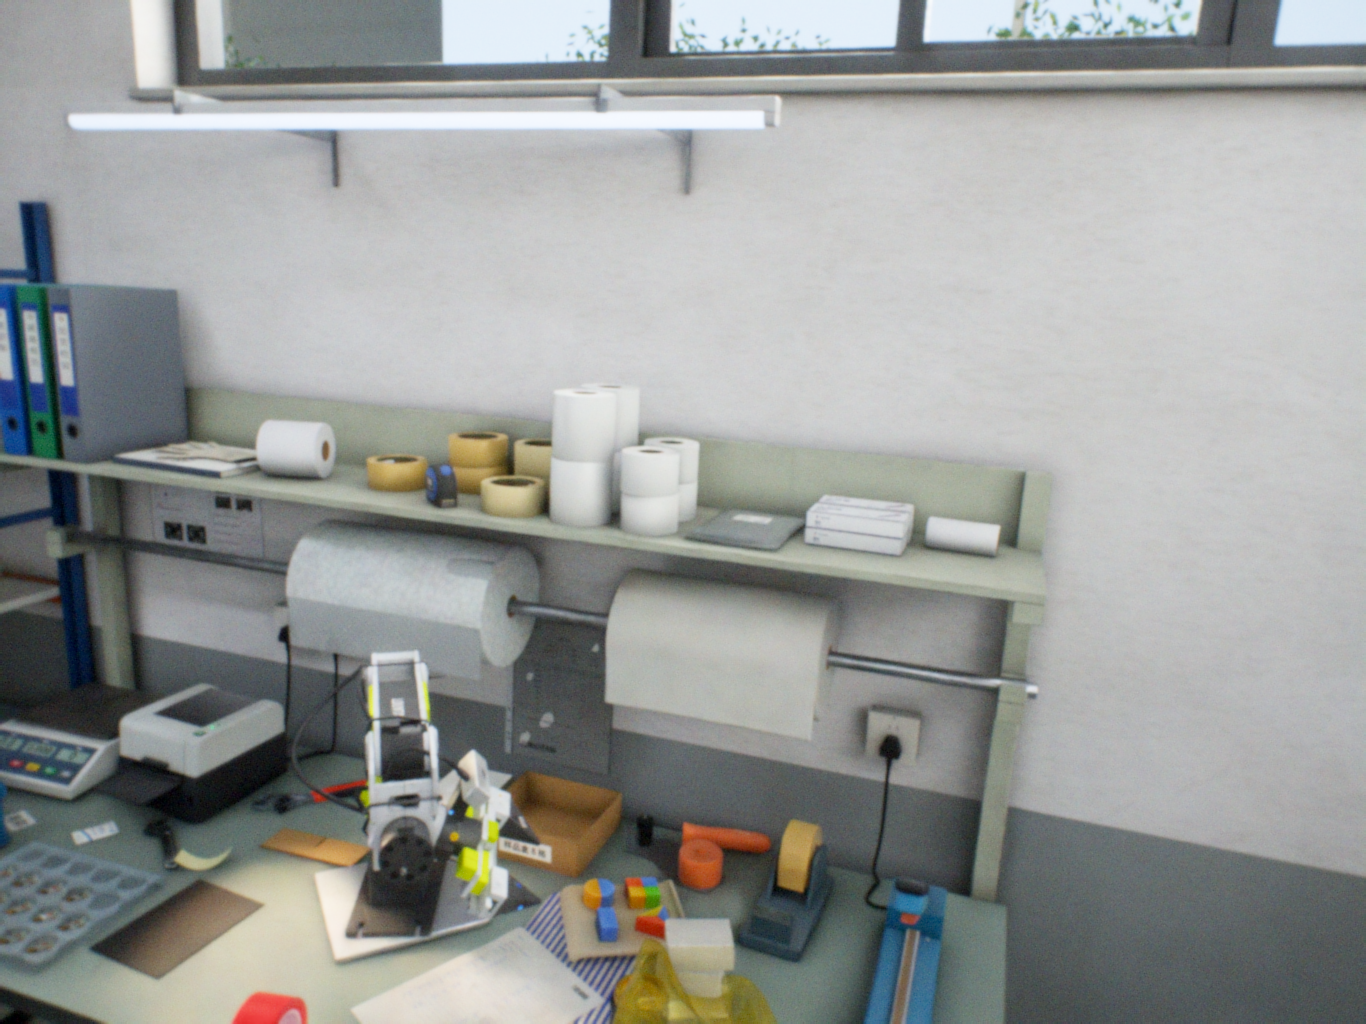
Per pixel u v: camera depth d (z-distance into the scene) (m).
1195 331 1.447
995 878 1.660
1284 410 1.431
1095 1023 1.719
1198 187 1.408
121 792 1.733
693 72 1.699
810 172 1.574
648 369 1.732
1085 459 1.532
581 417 1.497
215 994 1.372
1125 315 1.472
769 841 1.754
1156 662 1.561
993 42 1.549
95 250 2.071
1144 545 1.531
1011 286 1.514
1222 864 1.594
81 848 1.693
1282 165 1.370
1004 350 1.537
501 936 1.518
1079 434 1.527
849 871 1.736
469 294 1.813
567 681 1.919
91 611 2.298
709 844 1.708
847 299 1.597
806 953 1.516
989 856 1.655
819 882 1.629
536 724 1.963
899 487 1.602
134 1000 1.354
